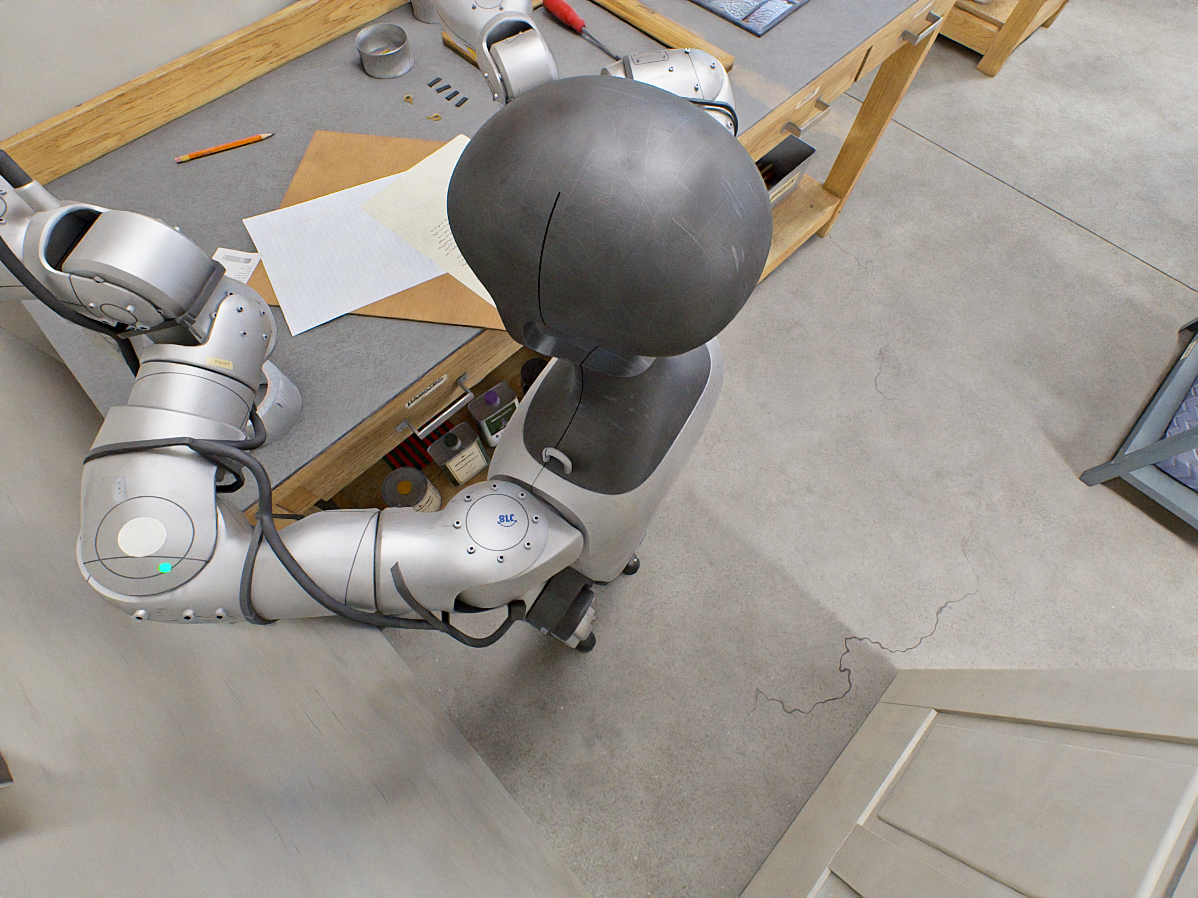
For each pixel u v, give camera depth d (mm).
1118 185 2033
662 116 190
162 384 291
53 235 277
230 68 839
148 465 277
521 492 336
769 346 1727
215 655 666
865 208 1972
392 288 703
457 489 1344
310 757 668
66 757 400
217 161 798
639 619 1388
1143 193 2018
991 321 1775
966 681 1070
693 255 190
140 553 267
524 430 359
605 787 1239
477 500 326
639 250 188
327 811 613
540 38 421
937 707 1083
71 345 668
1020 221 1954
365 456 732
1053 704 836
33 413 750
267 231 733
